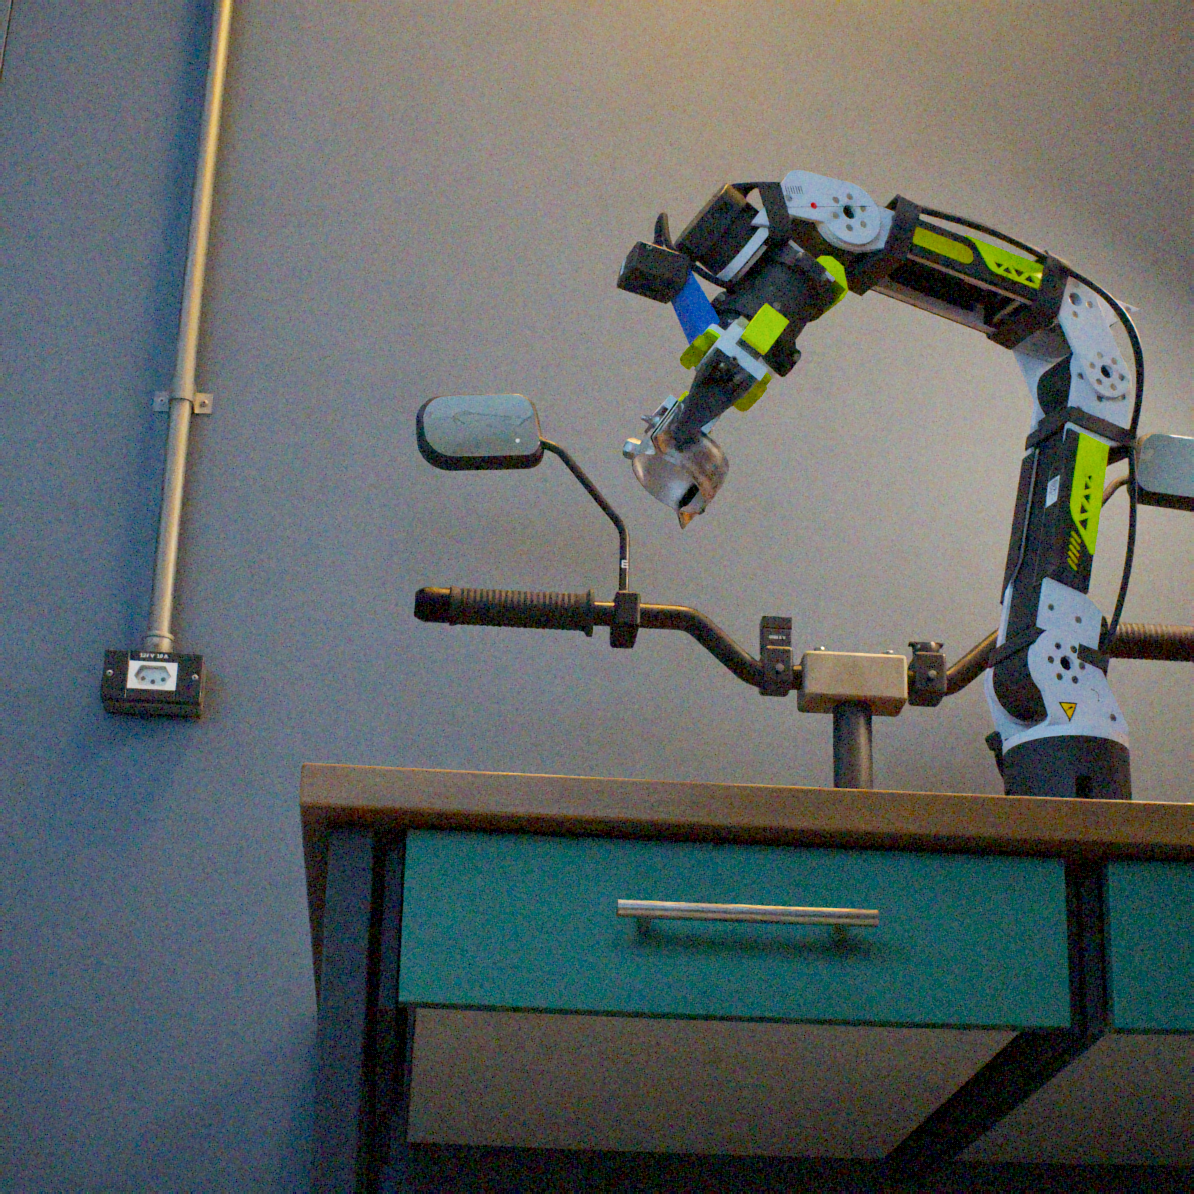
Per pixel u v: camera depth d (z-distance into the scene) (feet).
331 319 8.385
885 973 5.387
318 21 8.841
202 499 8.099
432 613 7.091
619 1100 6.446
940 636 8.114
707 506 8.227
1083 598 6.201
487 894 5.388
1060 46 9.051
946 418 8.421
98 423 8.174
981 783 7.931
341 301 8.414
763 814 5.408
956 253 6.393
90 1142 7.284
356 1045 5.246
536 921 5.373
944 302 6.576
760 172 8.737
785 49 8.947
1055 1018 5.376
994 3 9.102
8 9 8.752
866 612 8.127
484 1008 5.319
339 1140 5.167
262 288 8.411
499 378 8.348
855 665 7.086
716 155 8.750
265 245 8.475
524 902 5.387
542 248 8.552
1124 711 8.063
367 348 8.354
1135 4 9.155
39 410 8.176
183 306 8.256
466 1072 6.173
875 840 5.468
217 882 7.617
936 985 5.385
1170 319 8.642
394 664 7.933
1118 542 8.294
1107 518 8.325
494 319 8.432
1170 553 8.294
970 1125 6.405
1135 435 6.429
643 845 5.457
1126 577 6.236
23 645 7.860
